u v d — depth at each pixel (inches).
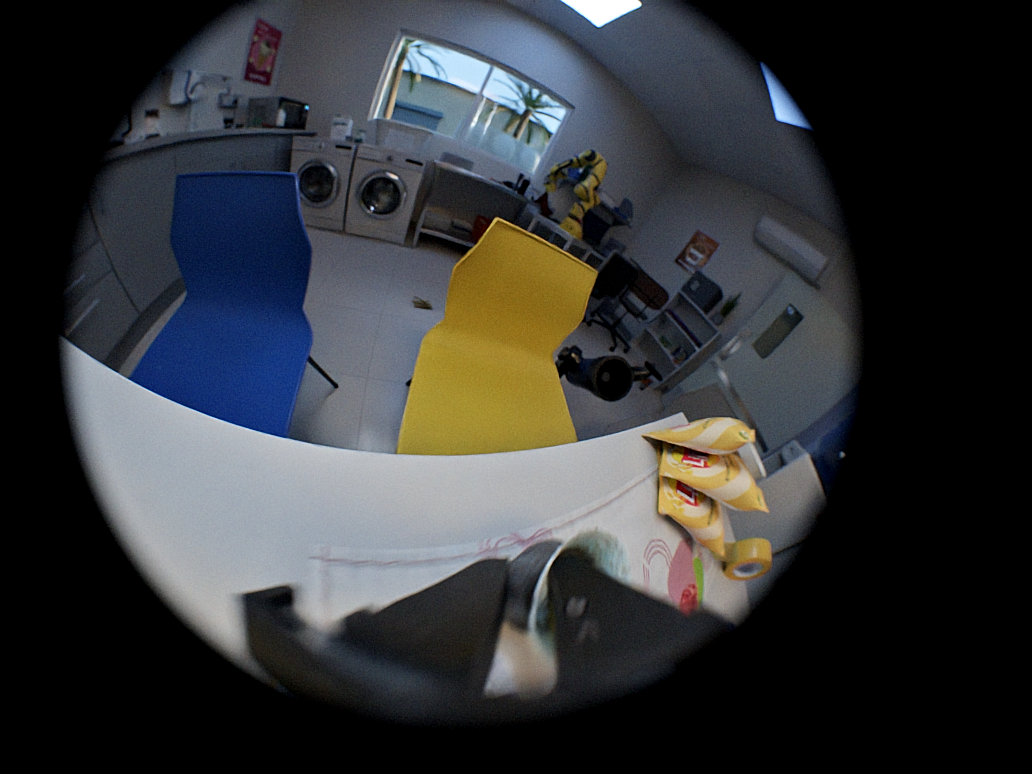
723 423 5.08
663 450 7.81
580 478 5.97
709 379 52.38
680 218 72.91
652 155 64.89
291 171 47.71
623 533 4.53
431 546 3.47
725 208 47.53
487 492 4.88
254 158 31.91
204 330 11.96
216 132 15.60
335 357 35.52
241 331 14.22
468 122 62.12
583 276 20.89
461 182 80.03
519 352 26.15
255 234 12.10
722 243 52.28
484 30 31.41
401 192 60.27
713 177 49.14
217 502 2.00
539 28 28.96
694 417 20.90
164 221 14.06
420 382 18.25
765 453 22.79
